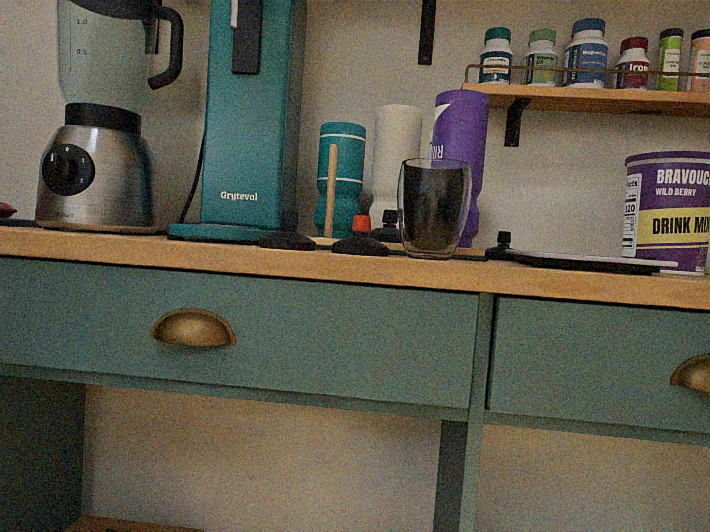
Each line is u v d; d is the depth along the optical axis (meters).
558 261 0.570
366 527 0.937
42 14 0.937
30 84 0.947
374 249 0.575
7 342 0.611
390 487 0.928
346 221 0.783
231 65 0.746
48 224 0.692
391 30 0.880
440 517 0.778
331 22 0.888
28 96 0.949
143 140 0.751
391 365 0.569
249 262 0.571
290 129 0.787
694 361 0.536
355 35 0.886
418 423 0.916
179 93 0.922
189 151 0.926
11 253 0.598
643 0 0.838
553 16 0.853
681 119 0.844
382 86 0.887
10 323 0.609
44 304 0.604
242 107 0.748
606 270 0.648
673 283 0.529
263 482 0.950
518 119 0.826
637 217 0.713
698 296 0.528
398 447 0.922
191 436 0.959
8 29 0.945
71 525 0.882
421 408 0.587
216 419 0.952
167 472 0.967
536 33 0.801
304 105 0.902
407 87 0.883
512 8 0.859
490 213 0.882
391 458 0.925
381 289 0.565
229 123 0.751
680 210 0.677
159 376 0.596
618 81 0.798
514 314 0.553
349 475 0.934
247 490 0.954
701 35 0.781
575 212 0.869
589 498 0.895
